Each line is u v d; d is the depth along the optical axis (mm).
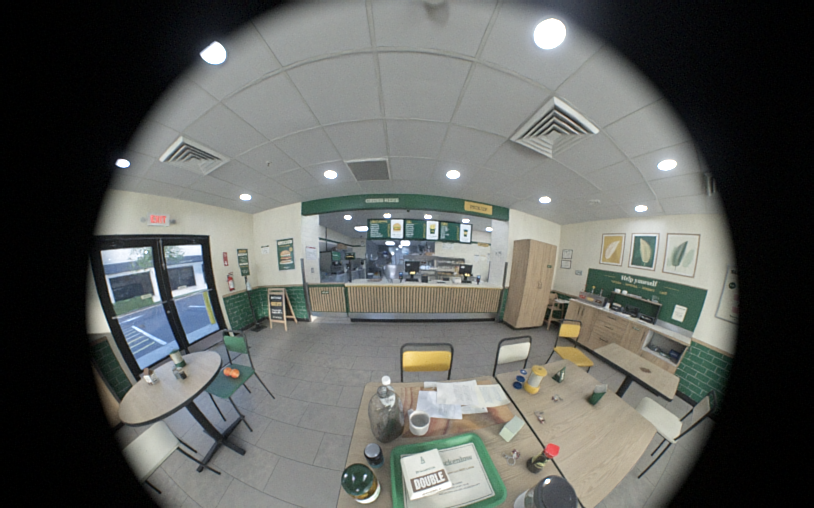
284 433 836
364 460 365
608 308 1688
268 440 724
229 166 775
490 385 717
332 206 2496
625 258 1351
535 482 237
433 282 3328
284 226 2498
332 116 704
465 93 529
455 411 578
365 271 8705
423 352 1009
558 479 160
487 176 1661
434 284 3083
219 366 582
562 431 374
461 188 2166
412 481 267
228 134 432
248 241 2345
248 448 587
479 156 1265
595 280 2034
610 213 1338
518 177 1489
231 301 2040
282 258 2691
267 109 422
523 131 719
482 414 550
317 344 2301
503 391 665
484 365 1935
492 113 656
